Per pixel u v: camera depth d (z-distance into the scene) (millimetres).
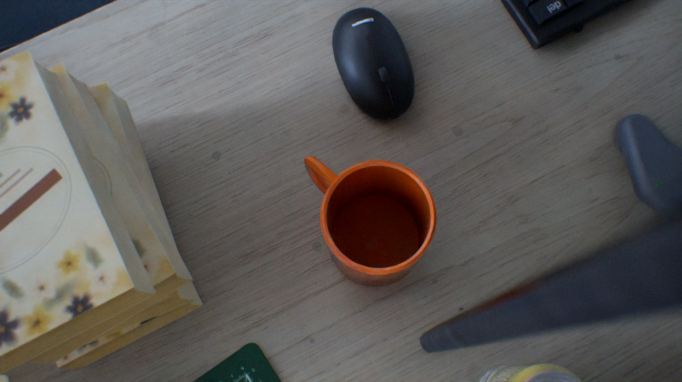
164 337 579
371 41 601
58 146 451
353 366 571
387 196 595
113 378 572
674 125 617
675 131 616
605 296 109
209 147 618
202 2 653
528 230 596
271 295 586
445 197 604
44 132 454
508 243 594
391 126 621
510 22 643
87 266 432
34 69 465
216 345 577
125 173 510
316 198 606
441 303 582
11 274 431
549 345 573
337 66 623
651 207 147
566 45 637
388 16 647
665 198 149
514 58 635
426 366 570
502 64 633
